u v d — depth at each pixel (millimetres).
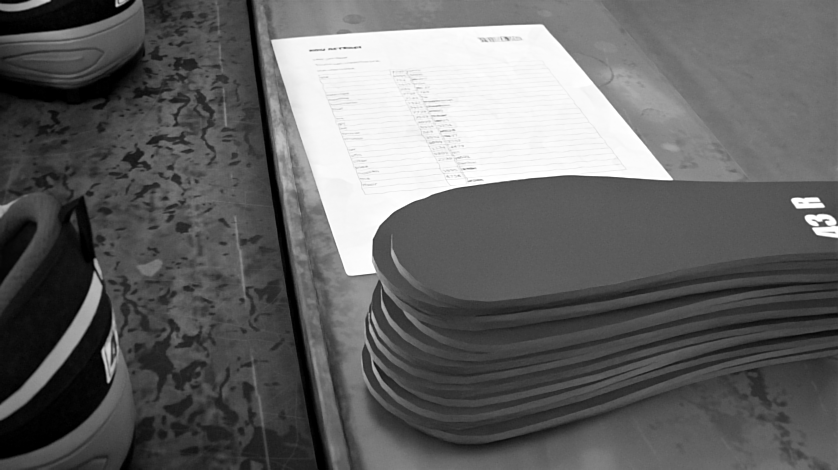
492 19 773
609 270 424
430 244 425
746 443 438
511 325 415
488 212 449
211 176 560
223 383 433
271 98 614
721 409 454
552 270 420
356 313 481
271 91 621
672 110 684
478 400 412
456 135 622
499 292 405
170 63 667
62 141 576
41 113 600
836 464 432
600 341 429
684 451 431
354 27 737
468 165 596
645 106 684
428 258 417
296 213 520
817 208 484
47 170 549
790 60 2644
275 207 760
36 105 608
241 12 743
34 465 323
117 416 350
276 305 479
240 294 482
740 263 443
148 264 492
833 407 462
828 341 486
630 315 430
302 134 605
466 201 454
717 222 463
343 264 508
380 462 408
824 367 485
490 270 415
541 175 596
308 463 403
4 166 548
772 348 476
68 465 332
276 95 618
